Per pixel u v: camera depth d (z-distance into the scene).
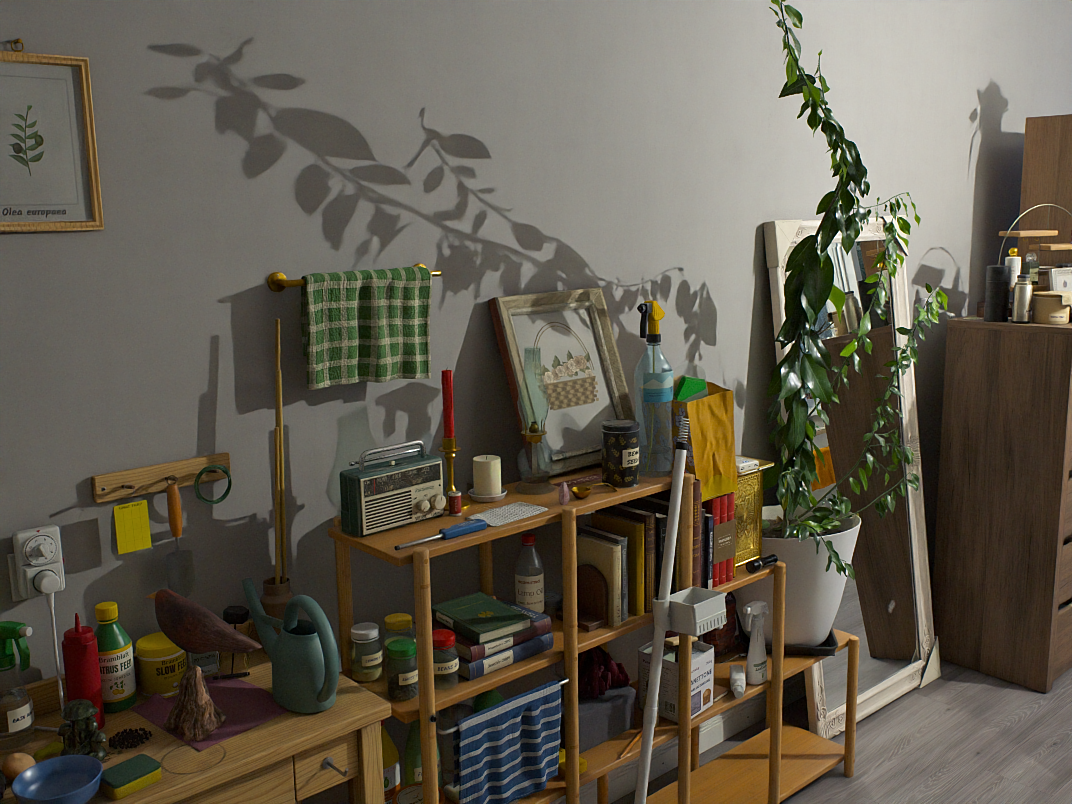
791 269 2.693
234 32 1.951
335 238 2.148
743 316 3.097
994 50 3.921
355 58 2.127
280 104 2.030
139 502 1.898
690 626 2.297
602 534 2.362
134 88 1.842
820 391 2.839
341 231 2.155
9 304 1.750
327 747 1.818
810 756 3.058
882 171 3.507
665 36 2.726
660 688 2.551
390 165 2.215
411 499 2.066
